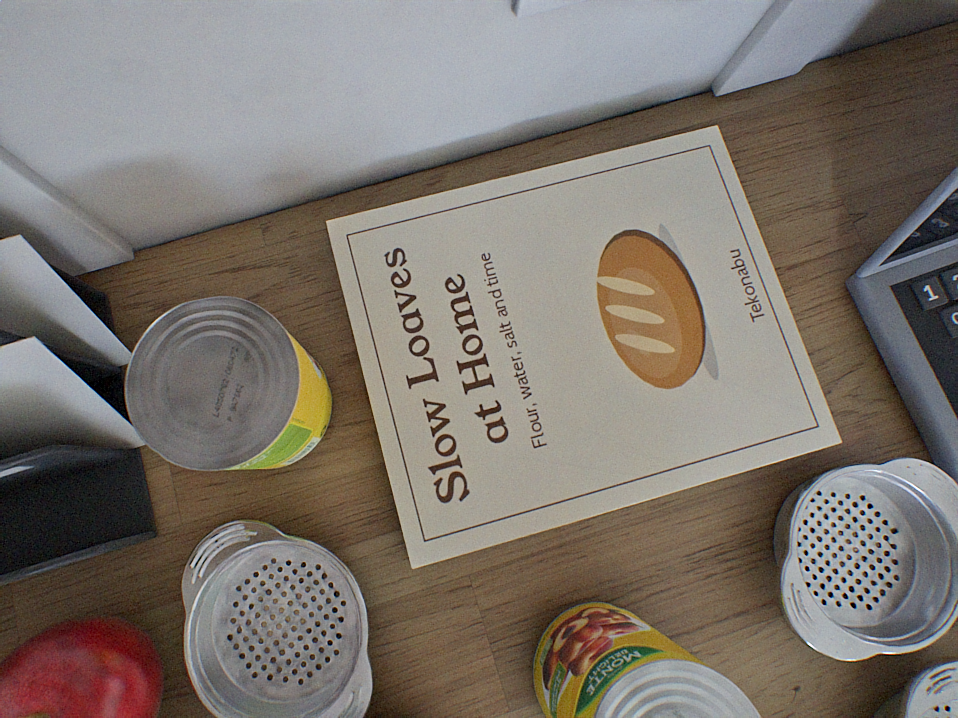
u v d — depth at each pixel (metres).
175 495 0.340
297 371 0.255
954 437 0.339
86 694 0.259
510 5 0.263
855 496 0.345
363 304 0.334
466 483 0.316
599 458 0.320
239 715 0.296
